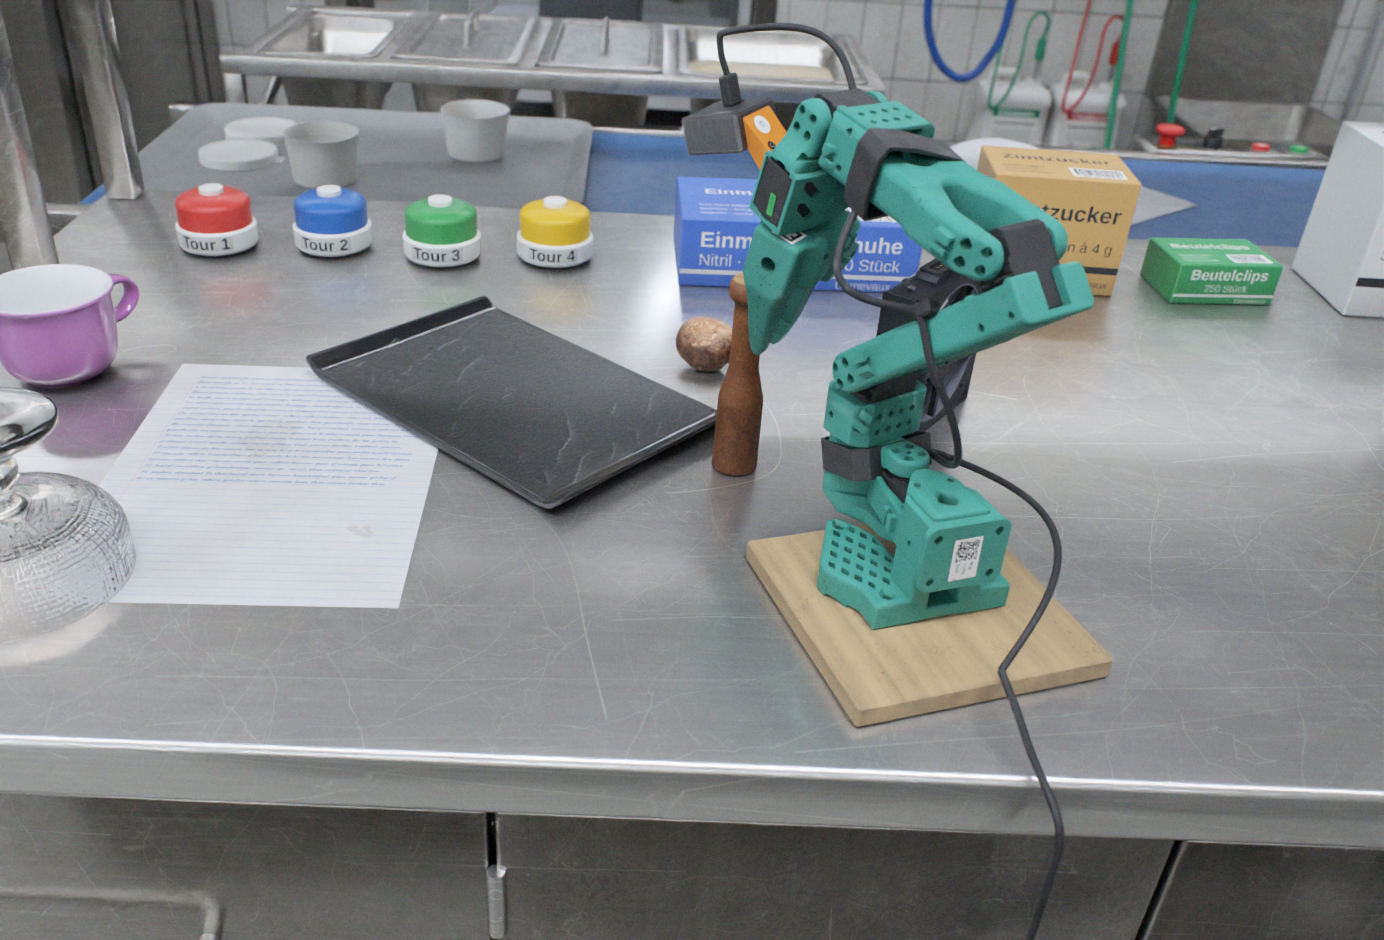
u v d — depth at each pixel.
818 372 0.966
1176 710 0.644
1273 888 0.646
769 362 0.977
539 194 1.410
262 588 0.693
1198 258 1.118
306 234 1.104
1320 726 0.639
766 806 0.604
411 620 0.676
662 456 0.842
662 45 1.788
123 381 0.896
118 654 0.639
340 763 0.590
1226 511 0.818
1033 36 3.362
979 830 0.613
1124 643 0.690
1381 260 1.091
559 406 0.880
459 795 0.601
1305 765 0.613
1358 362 1.035
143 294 1.029
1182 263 1.105
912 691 0.624
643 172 1.509
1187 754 0.616
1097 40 3.366
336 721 0.605
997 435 0.892
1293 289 1.172
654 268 1.136
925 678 0.634
